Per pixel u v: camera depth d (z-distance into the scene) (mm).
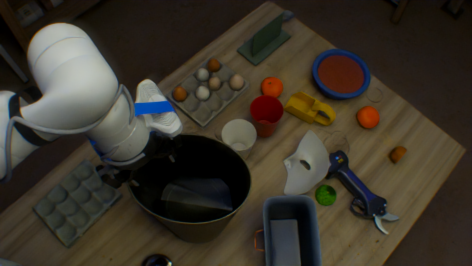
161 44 2442
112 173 607
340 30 2518
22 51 2417
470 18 2616
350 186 1133
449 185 2061
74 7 2292
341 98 1265
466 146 2167
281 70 1350
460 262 1874
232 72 1316
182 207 1043
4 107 356
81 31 389
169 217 1014
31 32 2207
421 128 1262
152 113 535
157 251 1079
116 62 2379
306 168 1195
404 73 2381
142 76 2336
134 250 1078
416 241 1926
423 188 1170
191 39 2462
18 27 2004
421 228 1956
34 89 396
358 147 1228
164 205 1045
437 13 2621
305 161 1198
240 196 954
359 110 1246
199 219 1014
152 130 541
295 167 1176
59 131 365
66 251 1070
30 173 2053
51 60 356
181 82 1294
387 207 1143
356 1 2640
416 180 1182
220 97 1286
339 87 1245
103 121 439
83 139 2149
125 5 2588
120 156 516
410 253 1899
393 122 1270
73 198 1114
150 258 1047
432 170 1197
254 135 1126
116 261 1063
